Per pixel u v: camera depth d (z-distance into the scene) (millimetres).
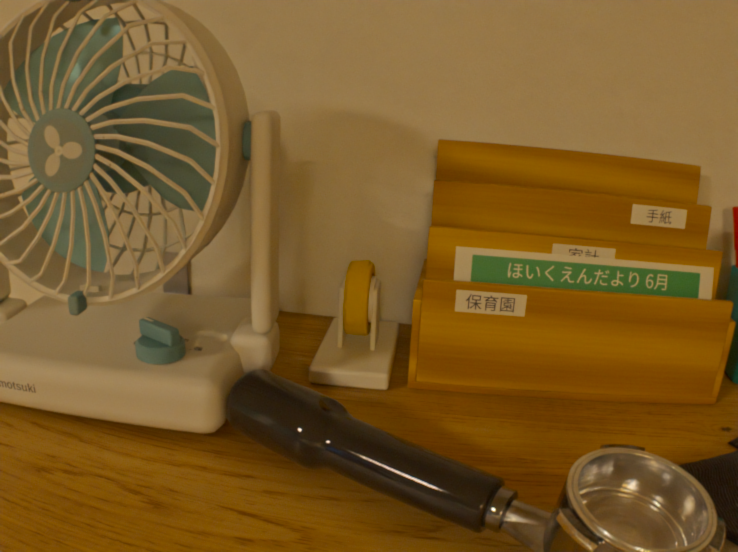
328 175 557
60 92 318
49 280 377
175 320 438
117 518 277
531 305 421
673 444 367
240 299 492
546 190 470
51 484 294
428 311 433
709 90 479
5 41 331
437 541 283
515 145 500
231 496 310
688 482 248
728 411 407
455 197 482
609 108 501
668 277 433
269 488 320
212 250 594
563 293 416
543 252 447
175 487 311
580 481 262
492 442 378
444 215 487
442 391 447
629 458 267
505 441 379
